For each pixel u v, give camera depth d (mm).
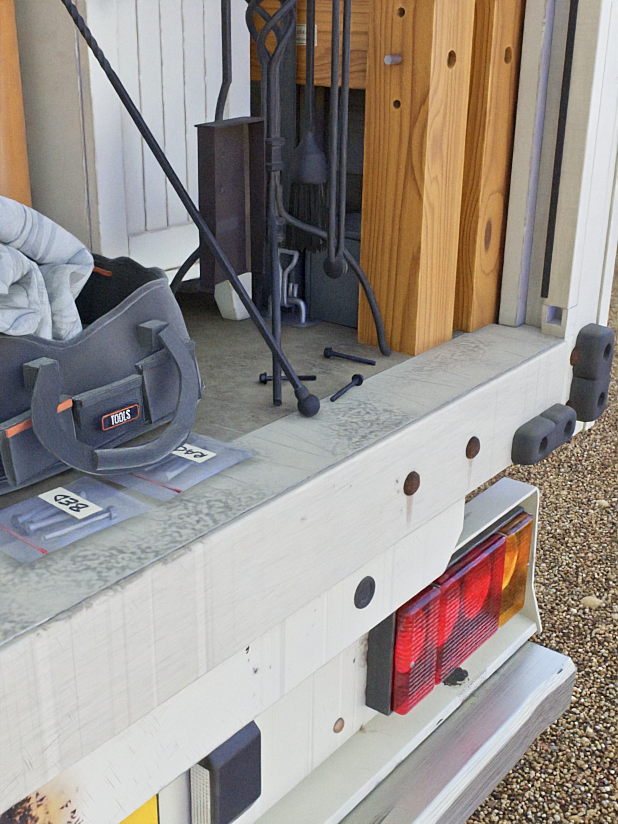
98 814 871
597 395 1427
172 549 850
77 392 974
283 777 1183
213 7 1256
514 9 1280
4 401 912
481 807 1811
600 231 1384
